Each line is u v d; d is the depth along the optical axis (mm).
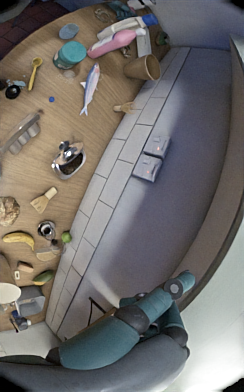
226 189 179
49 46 167
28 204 397
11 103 211
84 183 589
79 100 386
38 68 204
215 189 336
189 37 361
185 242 353
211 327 55
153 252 398
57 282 612
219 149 344
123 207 495
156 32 374
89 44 251
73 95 357
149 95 541
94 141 535
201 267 118
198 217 350
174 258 358
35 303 507
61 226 568
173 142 441
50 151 398
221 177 298
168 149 447
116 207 512
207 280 81
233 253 73
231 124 288
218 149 346
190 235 351
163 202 420
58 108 344
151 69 433
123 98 538
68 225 603
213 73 366
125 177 508
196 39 348
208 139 370
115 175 536
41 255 482
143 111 536
